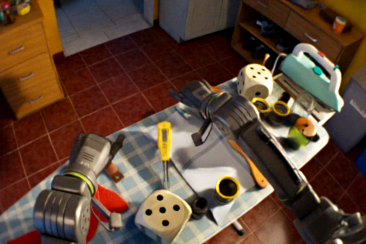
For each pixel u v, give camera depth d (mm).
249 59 2274
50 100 1788
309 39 1630
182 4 2116
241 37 2388
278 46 1987
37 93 1668
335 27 1449
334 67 778
